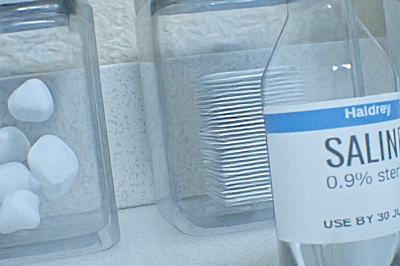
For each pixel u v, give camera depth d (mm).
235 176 372
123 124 466
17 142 375
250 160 376
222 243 317
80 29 478
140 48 486
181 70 473
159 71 470
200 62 475
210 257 291
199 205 444
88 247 344
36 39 472
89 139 461
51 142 337
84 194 462
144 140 469
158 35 489
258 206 411
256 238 318
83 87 460
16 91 345
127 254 317
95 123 462
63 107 457
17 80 451
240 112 385
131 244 340
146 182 470
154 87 469
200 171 477
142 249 324
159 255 307
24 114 346
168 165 472
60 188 385
